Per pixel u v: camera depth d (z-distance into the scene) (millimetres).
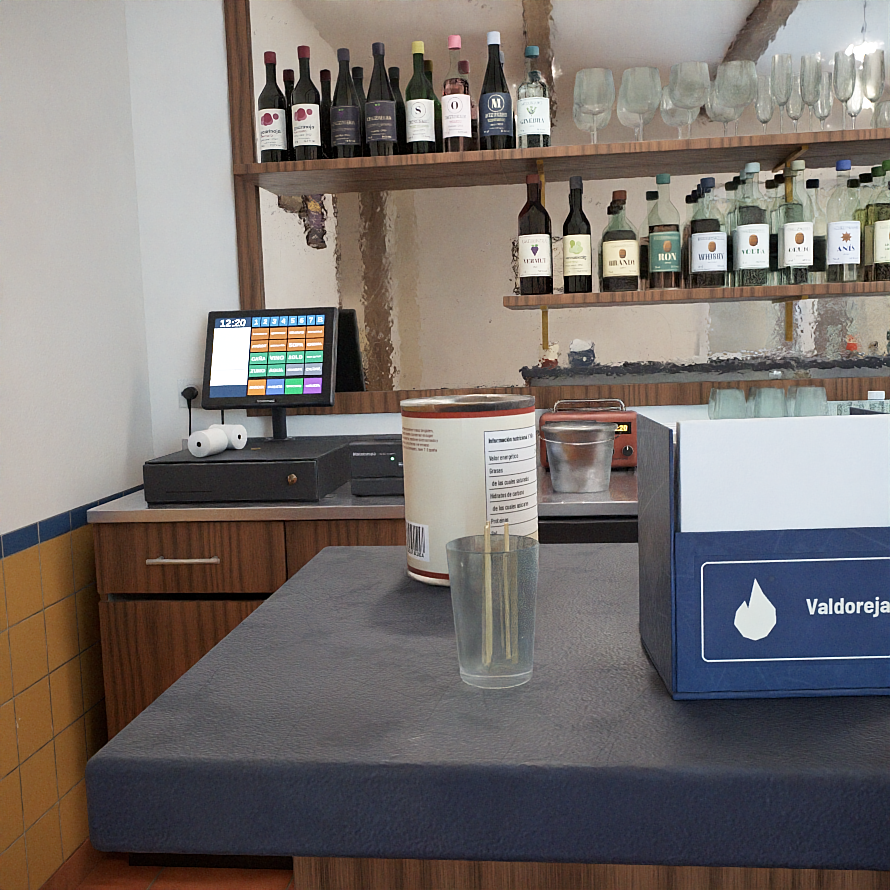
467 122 2594
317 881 637
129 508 2329
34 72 2320
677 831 381
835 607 441
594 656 514
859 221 2485
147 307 2900
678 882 611
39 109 2339
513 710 444
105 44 2689
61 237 2428
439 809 391
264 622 598
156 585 2349
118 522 2352
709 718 427
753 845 379
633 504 2186
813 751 391
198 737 426
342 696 469
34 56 2322
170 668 2367
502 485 660
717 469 444
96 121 2627
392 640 554
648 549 499
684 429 442
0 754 2113
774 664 444
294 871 638
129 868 2497
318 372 2649
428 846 393
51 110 2394
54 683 2341
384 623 587
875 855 374
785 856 378
